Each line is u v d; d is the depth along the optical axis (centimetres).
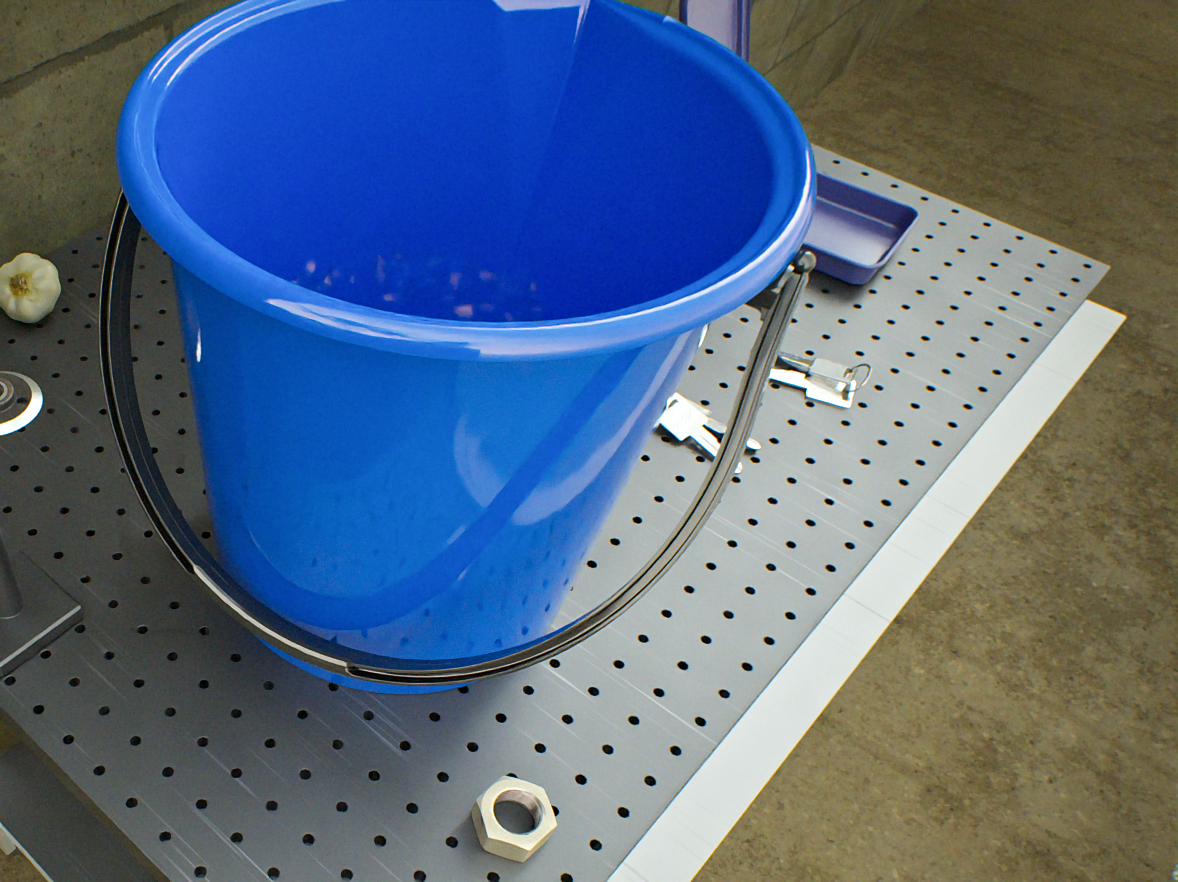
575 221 51.6
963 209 81.7
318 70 48.1
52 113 81.0
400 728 53.5
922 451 65.6
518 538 43.1
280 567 48.4
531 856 49.3
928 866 124.6
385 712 54.0
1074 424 170.5
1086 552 154.1
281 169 50.8
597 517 46.0
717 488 38.4
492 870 48.9
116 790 51.3
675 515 62.3
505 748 52.8
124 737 53.1
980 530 156.6
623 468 43.2
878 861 125.0
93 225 91.2
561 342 31.5
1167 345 182.6
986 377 69.8
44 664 55.8
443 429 36.6
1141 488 161.9
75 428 66.9
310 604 49.4
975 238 79.7
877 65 243.0
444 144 52.0
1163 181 213.9
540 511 41.8
